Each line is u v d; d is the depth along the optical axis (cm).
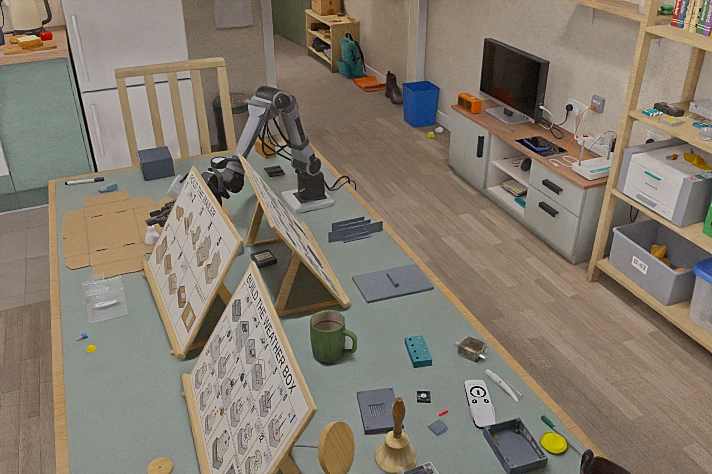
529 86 339.1
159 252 174.5
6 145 339.2
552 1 340.3
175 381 141.7
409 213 361.3
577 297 292.4
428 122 476.0
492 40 363.7
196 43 410.7
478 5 404.2
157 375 143.3
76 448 125.1
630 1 291.5
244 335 123.8
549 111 362.4
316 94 540.9
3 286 300.2
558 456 123.5
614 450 216.2
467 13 417.6
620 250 285.7
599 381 245.3
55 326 158.2
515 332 271.1
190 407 131.2
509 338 267.8
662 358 256.1
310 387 140.2
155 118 255.7
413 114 468.7
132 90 345.0
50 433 222.8
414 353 147.0
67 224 201.8
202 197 161.4
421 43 474.0
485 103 386.8
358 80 562.4
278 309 160.7
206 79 424.5
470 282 303.0
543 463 120.6
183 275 157.8
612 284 301.1
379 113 500.6
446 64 455.8
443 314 162.5
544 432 128.8
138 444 126.2
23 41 320.2
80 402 135.9
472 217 357.1
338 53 586.7
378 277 175.2
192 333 145.5
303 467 121.7
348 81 571.8
